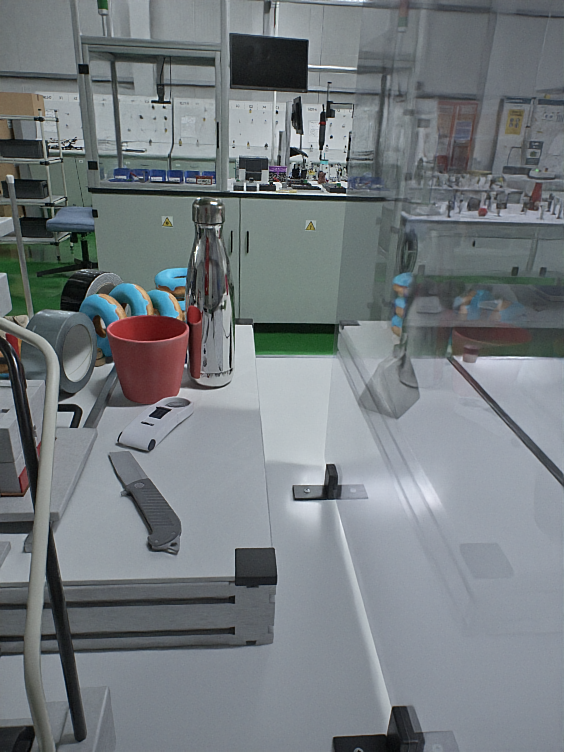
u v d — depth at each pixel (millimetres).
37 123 7577
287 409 903
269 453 779
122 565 464
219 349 754
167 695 444
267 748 409
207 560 473
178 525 500
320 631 506
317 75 9656
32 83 9383
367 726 427
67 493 513
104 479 574
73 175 7432
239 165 3884
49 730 255
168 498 549
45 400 293
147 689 448
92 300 825
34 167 7332
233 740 413
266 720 428
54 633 467
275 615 521
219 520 522
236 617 475
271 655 481
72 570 457
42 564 256
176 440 650
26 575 450
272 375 1024
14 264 5599
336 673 467
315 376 1028
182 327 750
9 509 488
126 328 756
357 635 503
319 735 419
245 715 431
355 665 475
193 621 473
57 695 440
